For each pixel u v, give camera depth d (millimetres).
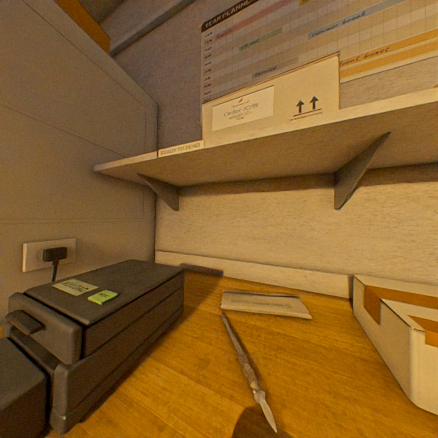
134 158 337
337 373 188
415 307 189
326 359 206
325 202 404
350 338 243
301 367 195
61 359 135
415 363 155
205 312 306
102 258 445
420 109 166
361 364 200
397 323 176
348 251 381
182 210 594
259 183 475
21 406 120
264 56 477
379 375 186
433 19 331
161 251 608
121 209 500
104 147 447
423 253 329
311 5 427
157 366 195
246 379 180
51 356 152
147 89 690
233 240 505
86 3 785
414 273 334
